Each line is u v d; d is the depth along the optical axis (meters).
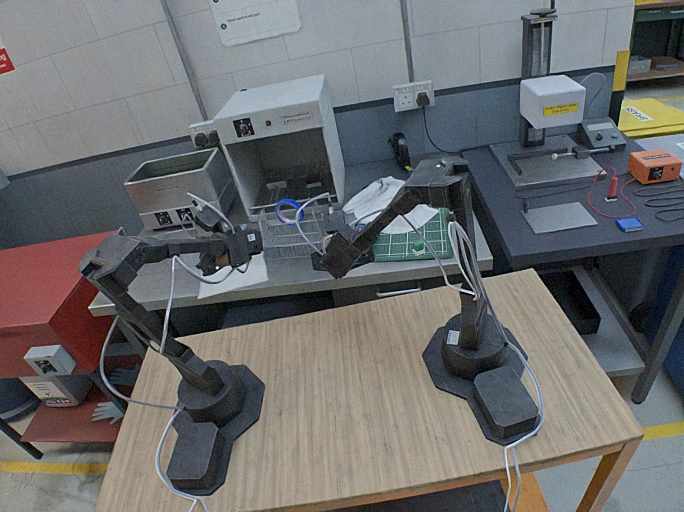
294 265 1.238
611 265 1.989
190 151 1.693
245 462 0.782
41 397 1.844
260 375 0.948
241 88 1.535
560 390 0.778
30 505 1.676
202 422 0.831
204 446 0.765
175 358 0.761
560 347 0.855
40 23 1.390
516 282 1.030
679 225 1.057
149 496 0.754
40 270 1.500
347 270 0.881
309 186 1.481
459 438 0.744
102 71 1.499
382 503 1.253
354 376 0.899
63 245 1.627
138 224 1.921
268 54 1.460
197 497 0.725
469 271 0.676
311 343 0.998
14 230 1.961
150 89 1.541
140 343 1.417
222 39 1.427
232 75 1.507
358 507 1.256
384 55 1.453
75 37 1.423
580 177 1.296
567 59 1.432
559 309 0.935
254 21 1.390
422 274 1.139
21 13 1.366
